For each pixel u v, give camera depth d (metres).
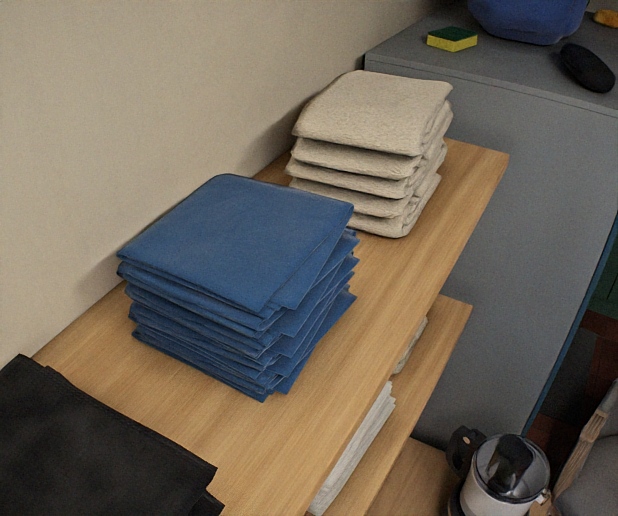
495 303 1.025
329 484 0.660
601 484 1.674
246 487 0.397
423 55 0.872
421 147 0.584
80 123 0.471
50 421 0.368
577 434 2.331
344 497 0.714
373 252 0.620
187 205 0.508
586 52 0.798
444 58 0.862
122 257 0.458
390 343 0.511
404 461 1.315
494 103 0.814
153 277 0.448
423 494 1.240
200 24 0.564
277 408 0.455
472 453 1.054
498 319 1.042
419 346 0.931
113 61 0.479
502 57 0.878
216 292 0.415
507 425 1.190
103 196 0.528
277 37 0.700
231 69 0.639
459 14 1.114
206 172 0.665
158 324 0.481
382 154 0.600
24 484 0.329
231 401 0.461
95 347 0.511
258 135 0.740
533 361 1.051
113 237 0.559
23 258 0.462
